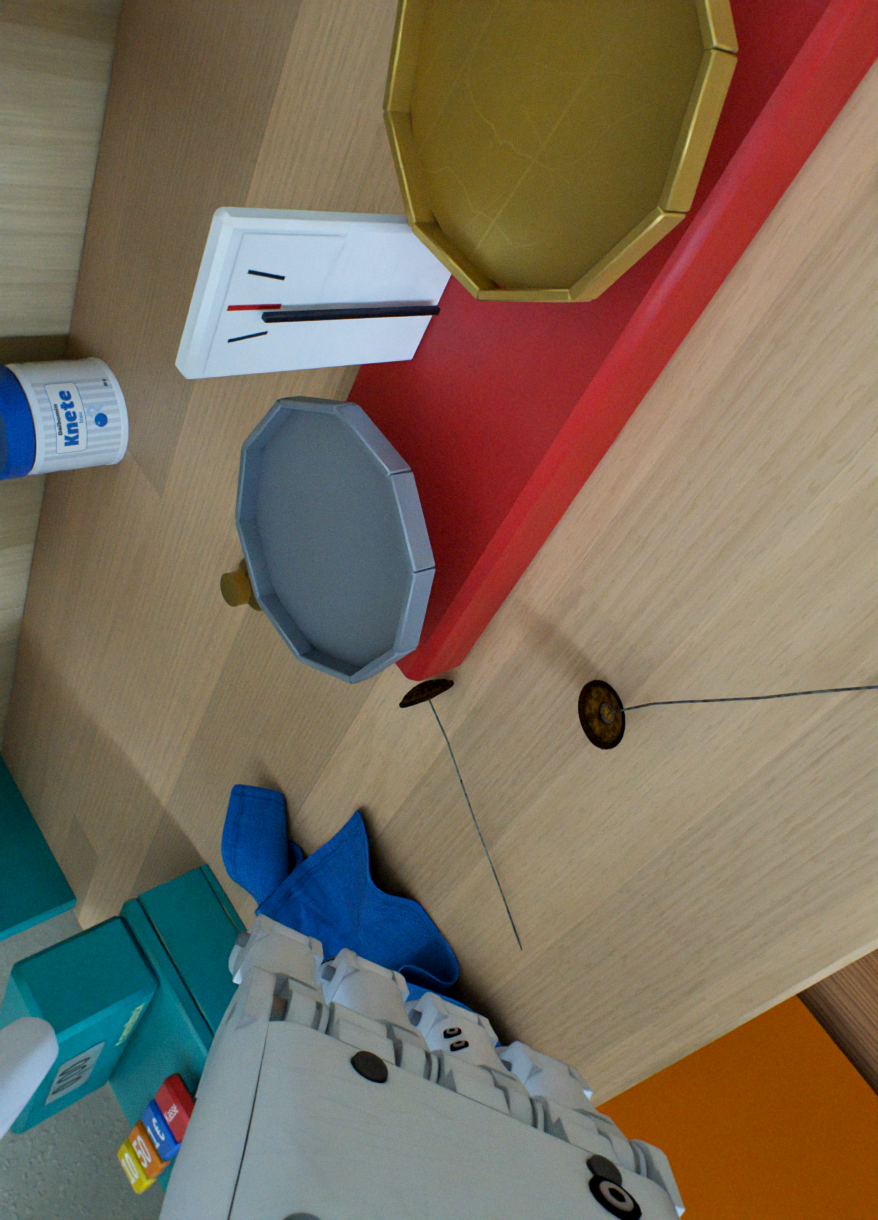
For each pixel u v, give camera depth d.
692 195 0.205
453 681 0.394
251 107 0.394
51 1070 0.556
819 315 0.251
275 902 0.488
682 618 0.306
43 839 0.843
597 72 0.213
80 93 0.464
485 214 0.245
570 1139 0.150
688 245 0.242
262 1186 0.108
